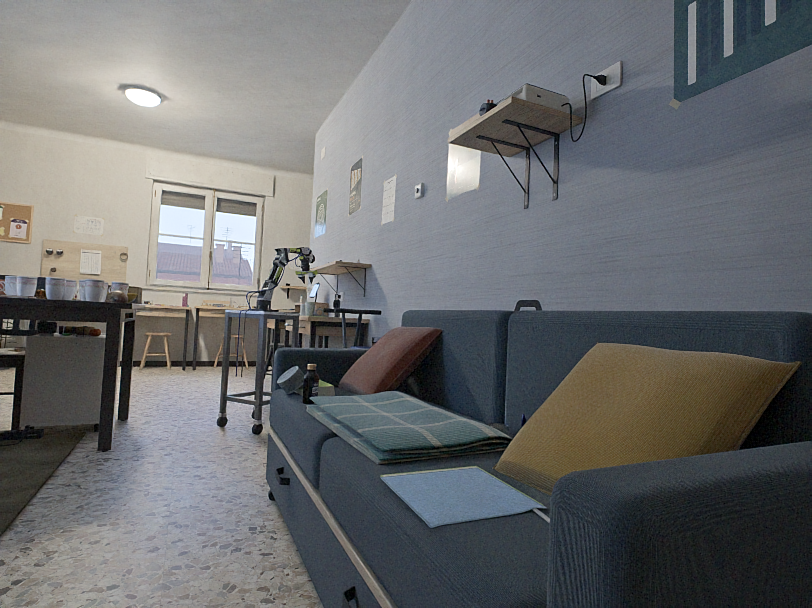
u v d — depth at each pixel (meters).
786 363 0.785
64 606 1.158
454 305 2.287
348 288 3.842
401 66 3.088
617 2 1.484
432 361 1.921
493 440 1.154
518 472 0.944
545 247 1.720
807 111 1.001
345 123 4.210
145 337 5.920
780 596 0.494
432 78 2.657
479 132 1.708
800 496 0.520
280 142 5.579
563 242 1.638
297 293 6.747
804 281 0.987
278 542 1.531
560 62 1.706
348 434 1.179
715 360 0.823
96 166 5.730
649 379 0.863
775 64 1.062
